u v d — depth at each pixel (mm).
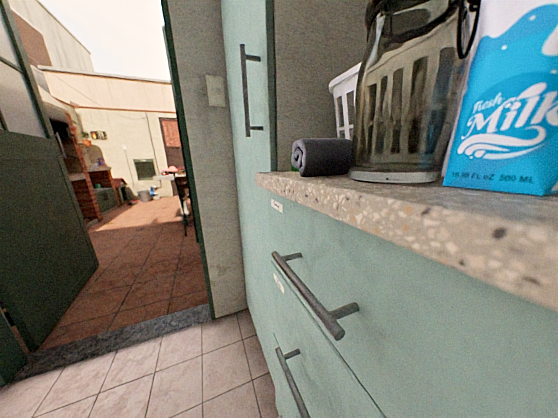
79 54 6939
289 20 365
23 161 1055
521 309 87
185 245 2076
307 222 265
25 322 895
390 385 165
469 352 108
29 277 963
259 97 439
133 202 4285
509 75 111
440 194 126
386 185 172
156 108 5530
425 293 127
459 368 114
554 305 66
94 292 1353
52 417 687
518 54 107
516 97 110
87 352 921
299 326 343
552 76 99
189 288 1367
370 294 173
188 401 722
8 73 1935
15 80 1967
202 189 887
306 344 324
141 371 830
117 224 2865
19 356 860
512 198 109
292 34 374
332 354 249
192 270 1594
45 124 1295
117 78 5051
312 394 328
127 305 1220
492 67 118
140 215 3327
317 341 284
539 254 67
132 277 1519
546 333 81
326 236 226
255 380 784
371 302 173
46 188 1199
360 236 175
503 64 113
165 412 692
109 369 842
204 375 808
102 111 4102
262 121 442
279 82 388
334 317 178
